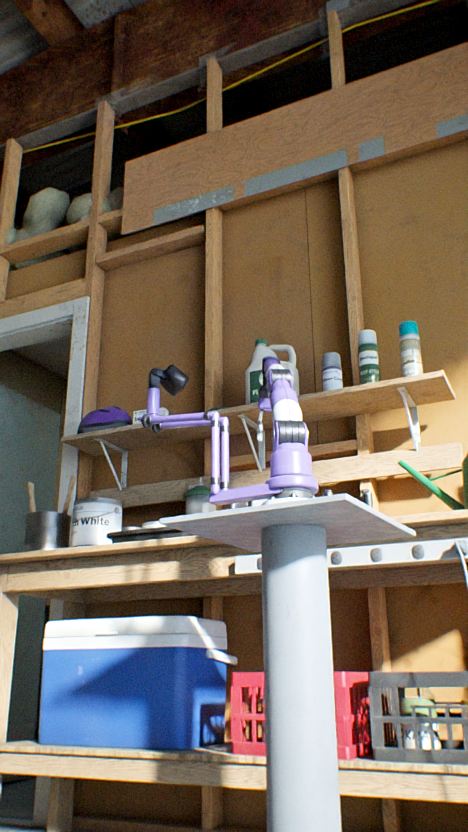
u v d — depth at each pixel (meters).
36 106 4.161
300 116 3.038
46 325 3.330
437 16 4.132
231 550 2.030
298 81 4.638
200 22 3.762
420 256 2.699
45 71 4.229
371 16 3.200
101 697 2.143
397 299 2.685
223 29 3.668
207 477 2.676
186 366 3.018
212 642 2.236
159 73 3.778
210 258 3.028
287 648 1.445
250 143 3.114
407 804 2.148
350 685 1.830
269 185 2.993
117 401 3.122
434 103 2.763
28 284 3.611
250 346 2.908
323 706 1.415
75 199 3.514
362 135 2.865
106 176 3.550
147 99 3.654
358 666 2.334
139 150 5.297
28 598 3.923
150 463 2.944
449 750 1.663
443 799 1.623
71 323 3.312
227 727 2.461
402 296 2.680
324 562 1.533
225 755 1.858
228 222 3.163
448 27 4.163
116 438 2.745
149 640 2.128
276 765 1.389
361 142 2.855
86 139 3.953
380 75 2.920
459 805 2.089
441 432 2.455
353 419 2.612
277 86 4.693
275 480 1.588
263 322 2.917
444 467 2.303
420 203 2.770
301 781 1.358
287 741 1.388
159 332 3.140
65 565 2.265
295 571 1.494
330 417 2.531
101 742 2.100
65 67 4.156
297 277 2.913
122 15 3.989
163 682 2.070
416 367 2.306
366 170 2.928
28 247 3.600
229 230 3.146
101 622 2.223
